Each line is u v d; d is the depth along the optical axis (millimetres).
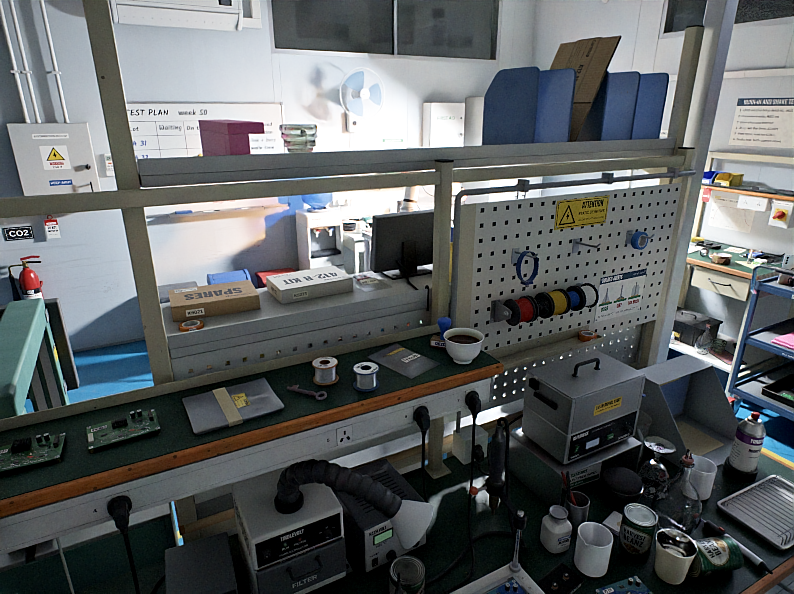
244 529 1033
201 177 988
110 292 3933
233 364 1140
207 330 1084
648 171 1738
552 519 1197
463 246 1273
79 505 799
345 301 1324
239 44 3834
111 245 3839
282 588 1038
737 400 3049
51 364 1566
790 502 1357
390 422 1047
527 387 1382
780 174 3344
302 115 4209
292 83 4096
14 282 3549
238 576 1150
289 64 4042
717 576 1146
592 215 1454
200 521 1214
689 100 1574
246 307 1257
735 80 3489
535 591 1039
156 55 3610
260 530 1004
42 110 3404
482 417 1610
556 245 1425
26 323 1360
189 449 863
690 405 1713
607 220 1492
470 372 1115
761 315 3588
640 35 4040
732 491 1400
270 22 3891
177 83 3722
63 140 3388
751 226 3507
